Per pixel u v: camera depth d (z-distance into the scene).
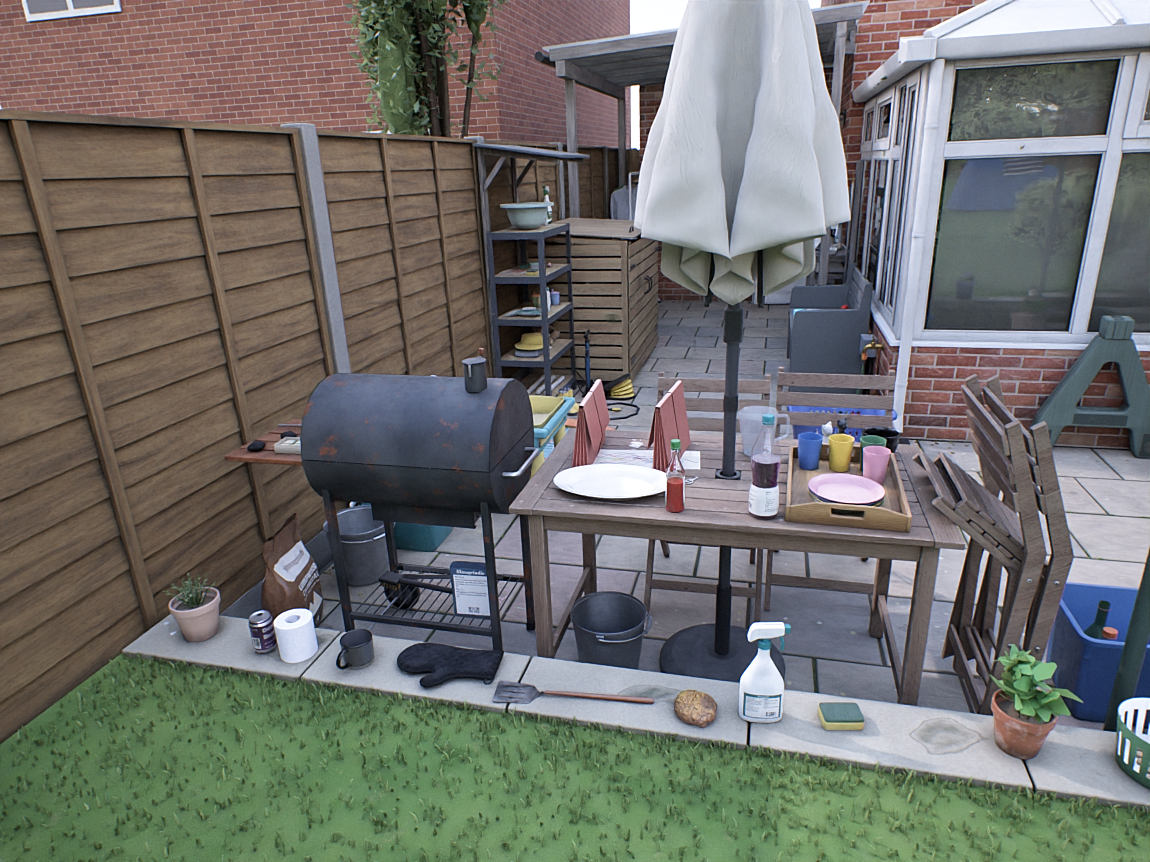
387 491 2.323
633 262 5.574
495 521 3.677
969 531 1.929
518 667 2.085
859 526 1.937
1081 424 4.124
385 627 2.855
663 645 2.620
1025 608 1.911
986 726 1.804
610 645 2.377
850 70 6.815
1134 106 3.719
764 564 3.192
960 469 2.186
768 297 8.814
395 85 5.647
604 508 2.109
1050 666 1.624
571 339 5.680
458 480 2.219
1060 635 2.352
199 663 2.168
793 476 2.248
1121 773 1.654
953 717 1.837
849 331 5.198
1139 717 1.716
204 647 2.231
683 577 3.116
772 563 3.198
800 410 4.504
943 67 3.805
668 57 6.937
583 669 2.066
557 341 5.633
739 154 1.916
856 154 6.808
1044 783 1.636
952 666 2.511
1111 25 3.620
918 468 2.292
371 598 3.057
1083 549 3.216
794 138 1.707
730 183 1.940
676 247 2.026
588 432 2.364
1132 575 3.001
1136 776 1.624
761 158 1.752
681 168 1.800
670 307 8.941
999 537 1.915
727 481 2.255
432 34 5.576
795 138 1.706
